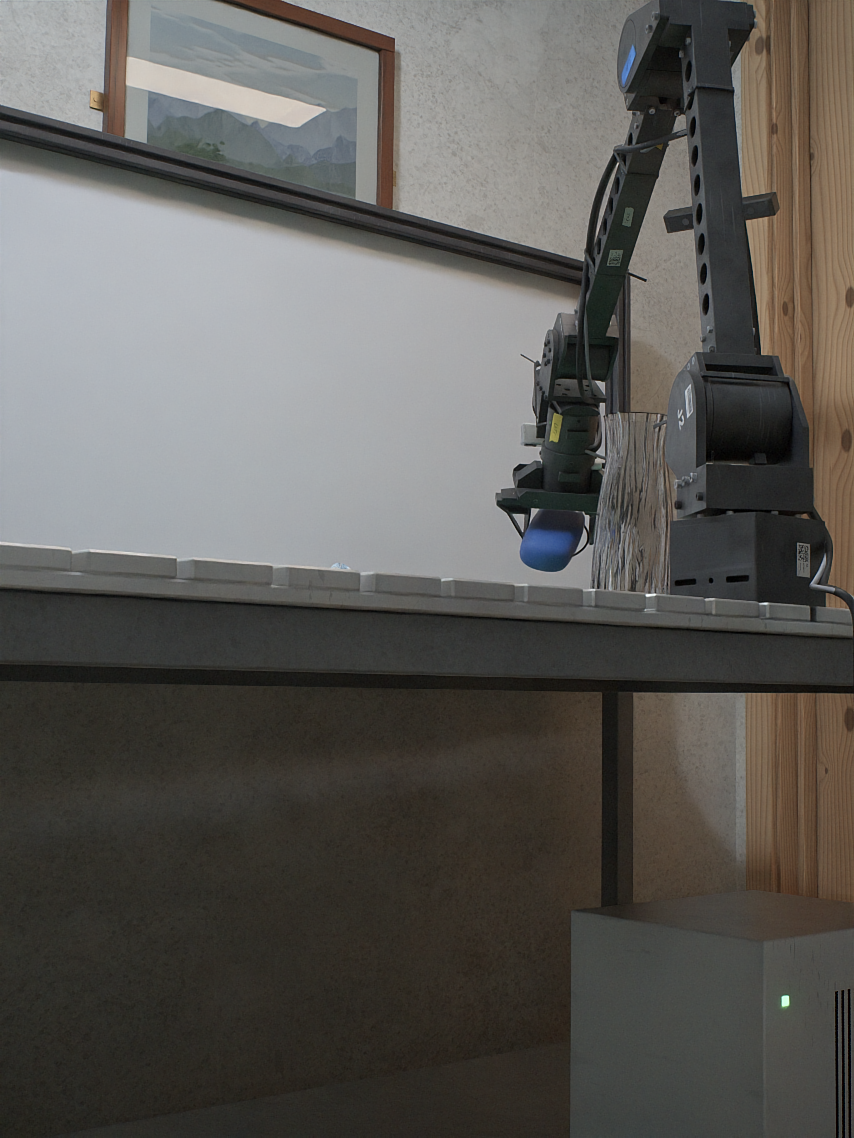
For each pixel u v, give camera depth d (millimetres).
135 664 770
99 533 1836
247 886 2054
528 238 2434
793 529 1121
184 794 2006
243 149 2109
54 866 1891
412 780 2231
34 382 1793
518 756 2356
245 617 813
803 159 2688
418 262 2181
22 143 1797
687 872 2565
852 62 2640
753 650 1081
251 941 2053
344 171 2211
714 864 2606
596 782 2452
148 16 2031
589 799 2440
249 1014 2044
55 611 743
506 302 2286
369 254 2125
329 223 2084
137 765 1968
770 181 2664
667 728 2557
